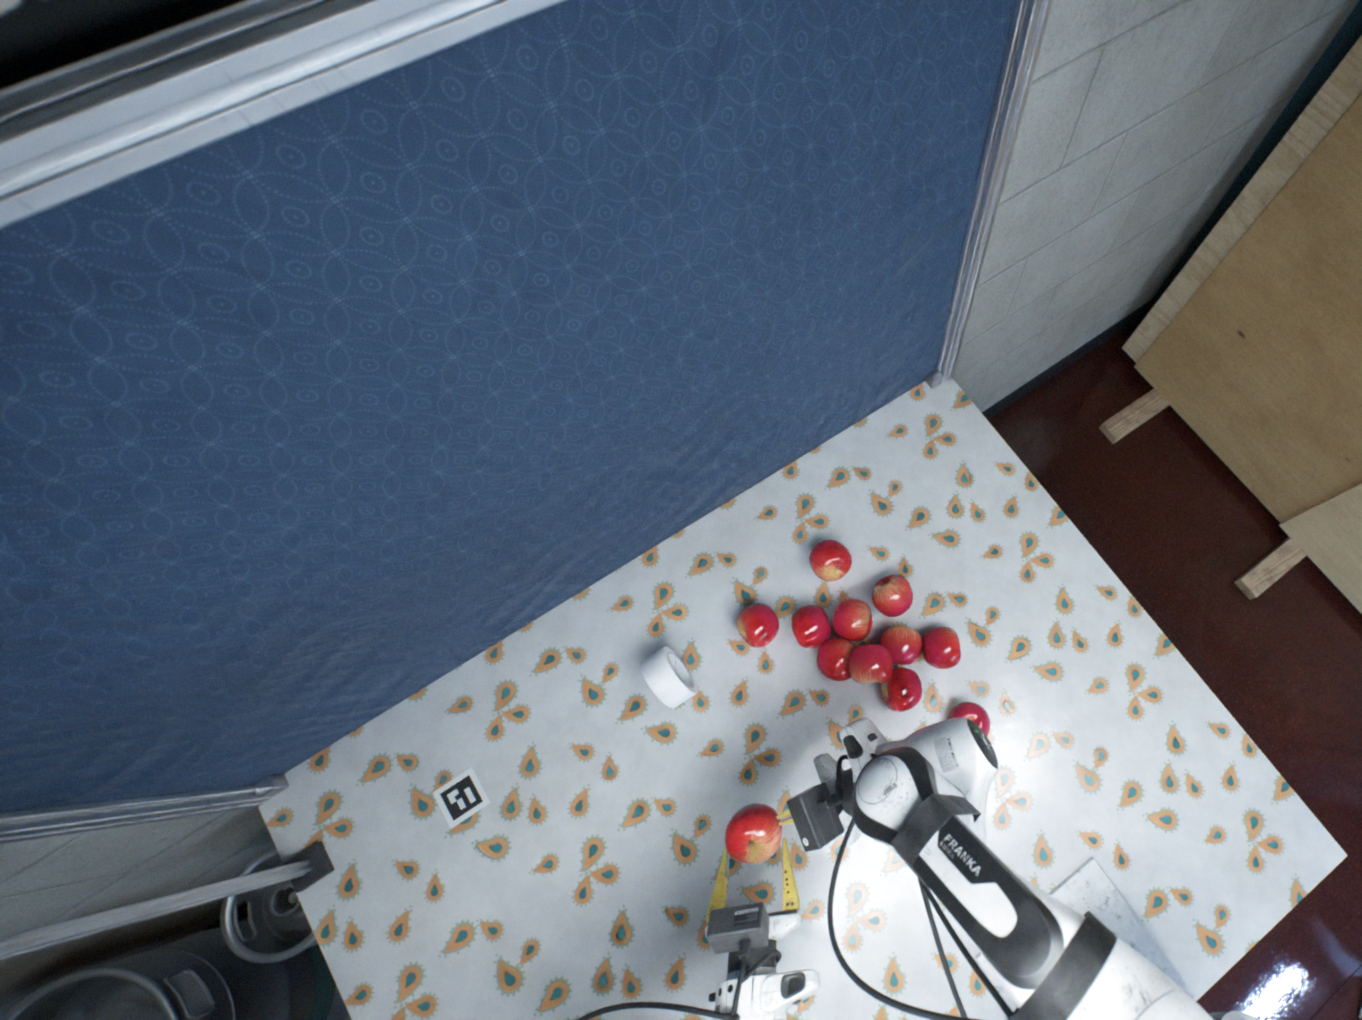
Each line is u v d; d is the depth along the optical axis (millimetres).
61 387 373
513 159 419
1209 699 1029
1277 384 1728
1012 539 1091
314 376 460
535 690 983
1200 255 1715
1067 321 1753
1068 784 981
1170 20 911
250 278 385
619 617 1021
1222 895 947
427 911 892
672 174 500
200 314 385
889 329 924
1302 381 1666
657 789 951
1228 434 1950
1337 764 1813
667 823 939
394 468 577
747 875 924
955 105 626
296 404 470
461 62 360
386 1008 857
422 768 944
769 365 811
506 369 561
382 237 411
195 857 1165
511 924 892
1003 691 1017
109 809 731
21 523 422
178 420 428
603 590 1032
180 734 710
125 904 1146
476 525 720
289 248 384
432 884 902
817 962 897
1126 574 1944
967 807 537
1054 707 1014
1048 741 998
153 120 293
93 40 327
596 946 890
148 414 414
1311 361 1618
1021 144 934
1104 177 1184
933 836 460
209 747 764
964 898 419
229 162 335
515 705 975
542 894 905
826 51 492
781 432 990
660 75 432
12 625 479
